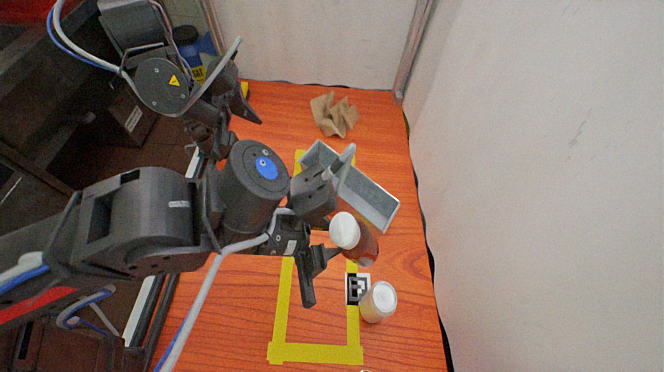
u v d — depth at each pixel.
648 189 0.234
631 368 0.247
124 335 0.567
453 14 0.643
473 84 0.535
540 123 0.356
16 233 0.178
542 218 0.348
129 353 0.489
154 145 1.949
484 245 0.472
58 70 1.266
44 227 0.178
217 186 0.201
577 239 0.294
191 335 0.571
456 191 0.584
